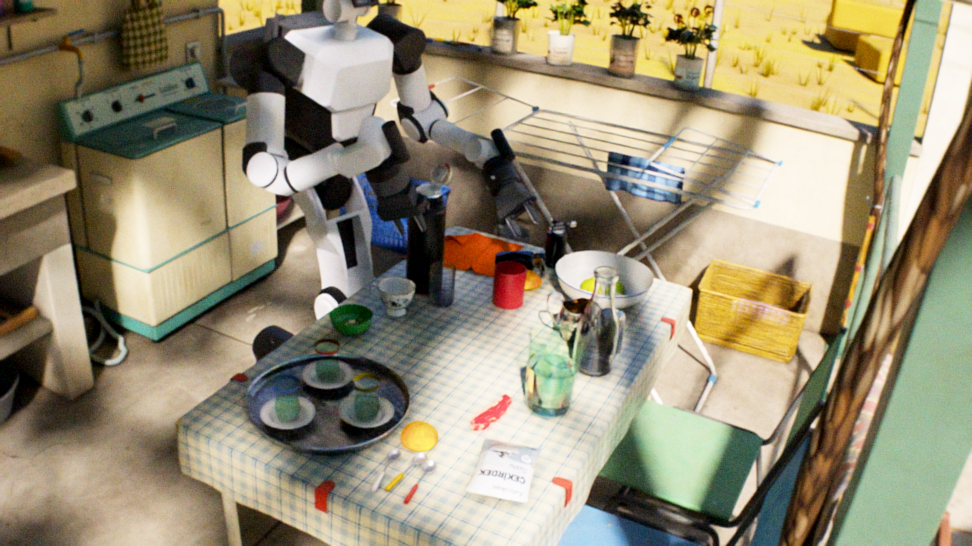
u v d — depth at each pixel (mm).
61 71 3052
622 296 2145
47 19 2917
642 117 3749
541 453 1689
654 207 3893
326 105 2077
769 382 3375
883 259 2121
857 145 3370
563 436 1743
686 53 3639
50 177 2547
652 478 2100
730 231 3773
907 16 3018
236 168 3404
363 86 2133
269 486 1602
